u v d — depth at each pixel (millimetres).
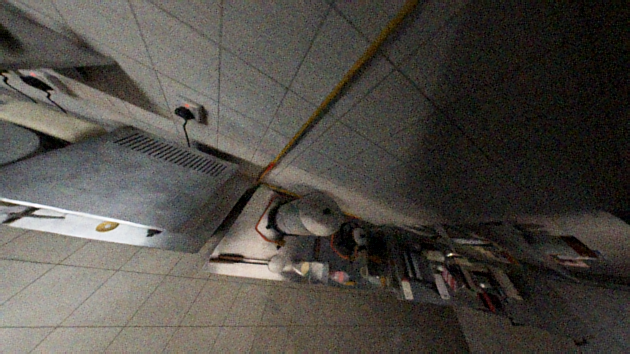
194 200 442
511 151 431
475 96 323
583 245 669
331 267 1028
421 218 1095
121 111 615
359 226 1344
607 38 222
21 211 350
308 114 450
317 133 514
